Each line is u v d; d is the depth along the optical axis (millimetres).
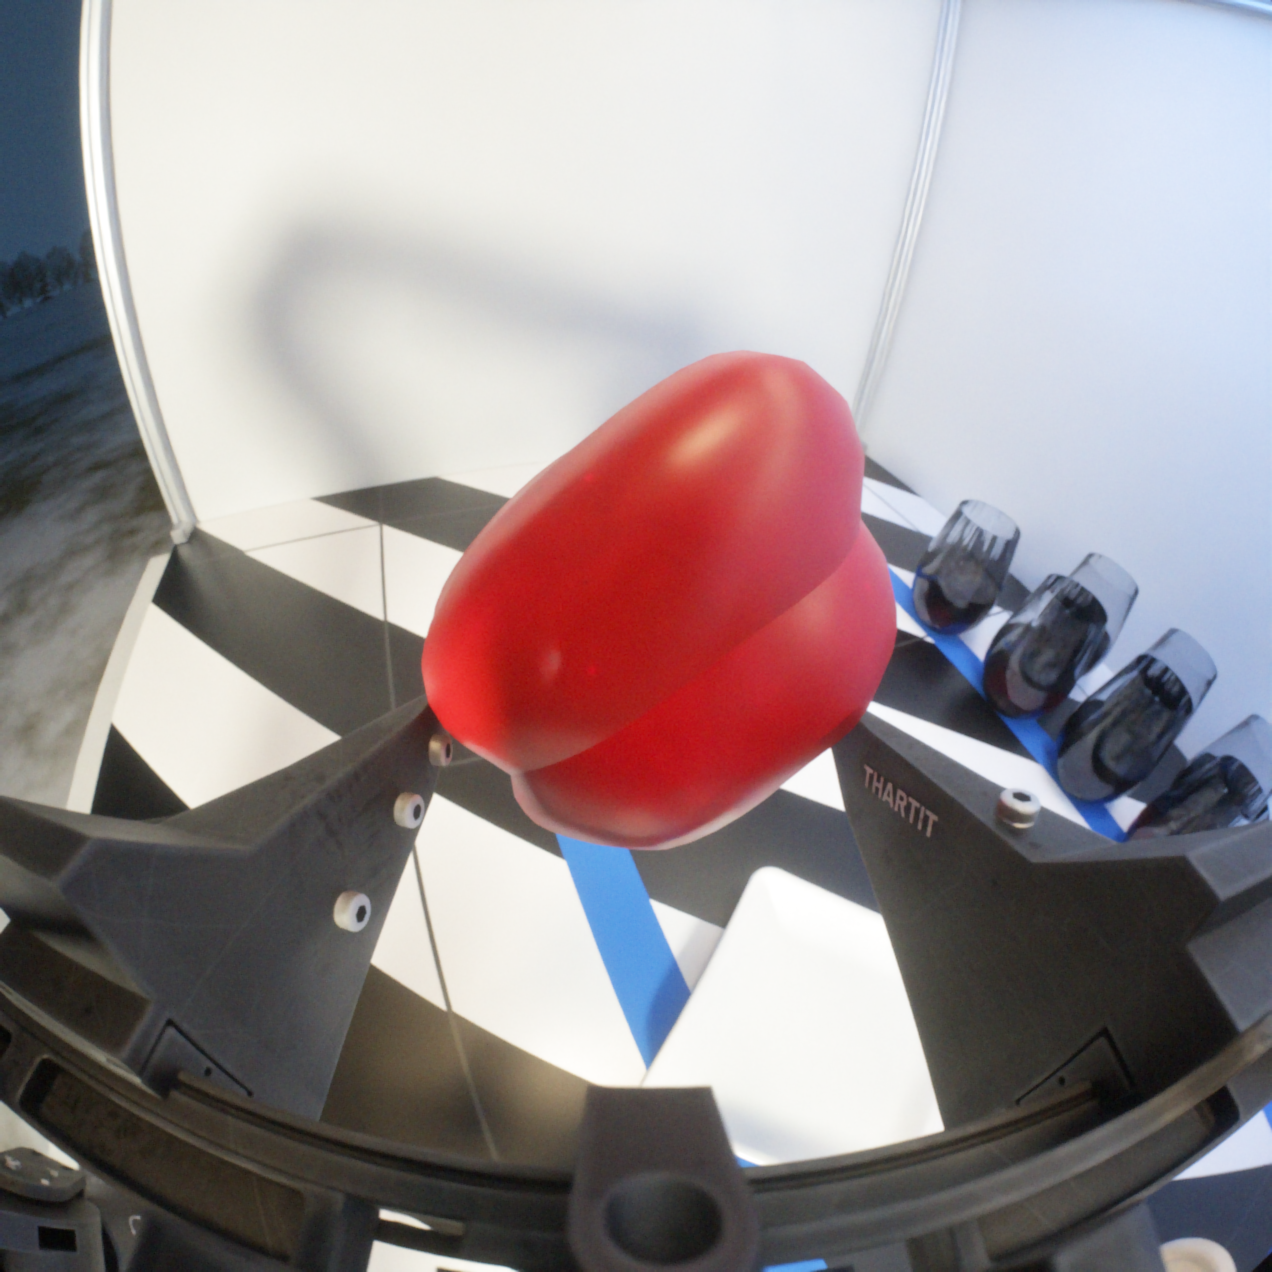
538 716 73
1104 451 436
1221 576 335
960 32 351
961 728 403
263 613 427
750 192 499
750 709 74
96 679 1275
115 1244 58
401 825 85
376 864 78
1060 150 339
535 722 73
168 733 324
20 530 1814
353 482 578
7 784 934
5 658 1243
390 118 336
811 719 76
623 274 530
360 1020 220
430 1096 198
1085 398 440
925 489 699
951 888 64
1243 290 232
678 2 320
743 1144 178
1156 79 193
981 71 364
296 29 237
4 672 1200
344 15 245
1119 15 175
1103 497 451
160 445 429
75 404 3225
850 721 82
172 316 369
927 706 419
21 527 1833
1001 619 519
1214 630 349
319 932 62
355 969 70
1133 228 311
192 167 285
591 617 69
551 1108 203
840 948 261
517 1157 182
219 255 355
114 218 272
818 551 74
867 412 761
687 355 626
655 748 74
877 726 91
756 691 74
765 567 71
